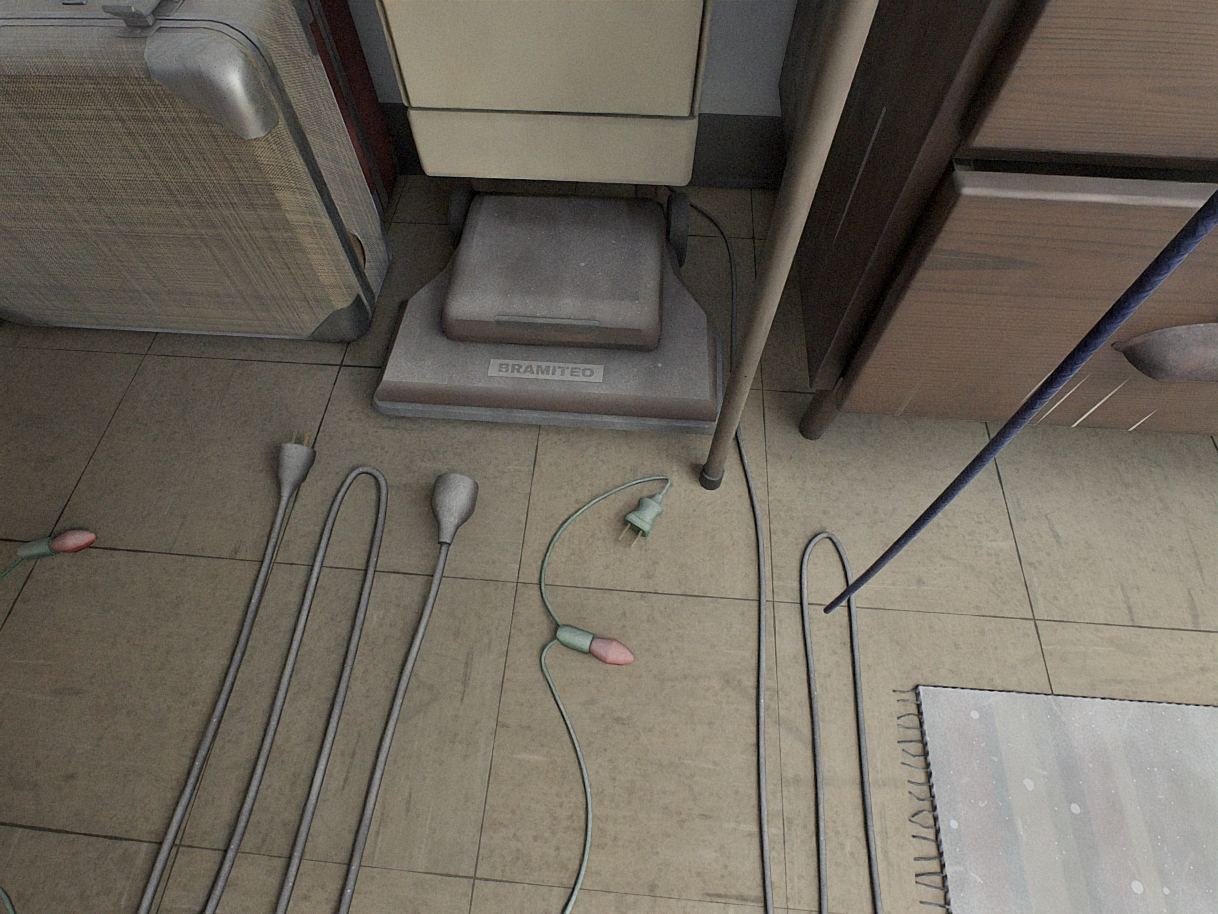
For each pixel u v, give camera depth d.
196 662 0.554
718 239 0.801
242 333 0.706
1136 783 0.493
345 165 0.621
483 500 0.628
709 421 0.626
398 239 0.809
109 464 0.654
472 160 0.585
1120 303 0.162
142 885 0.474
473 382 0.622
